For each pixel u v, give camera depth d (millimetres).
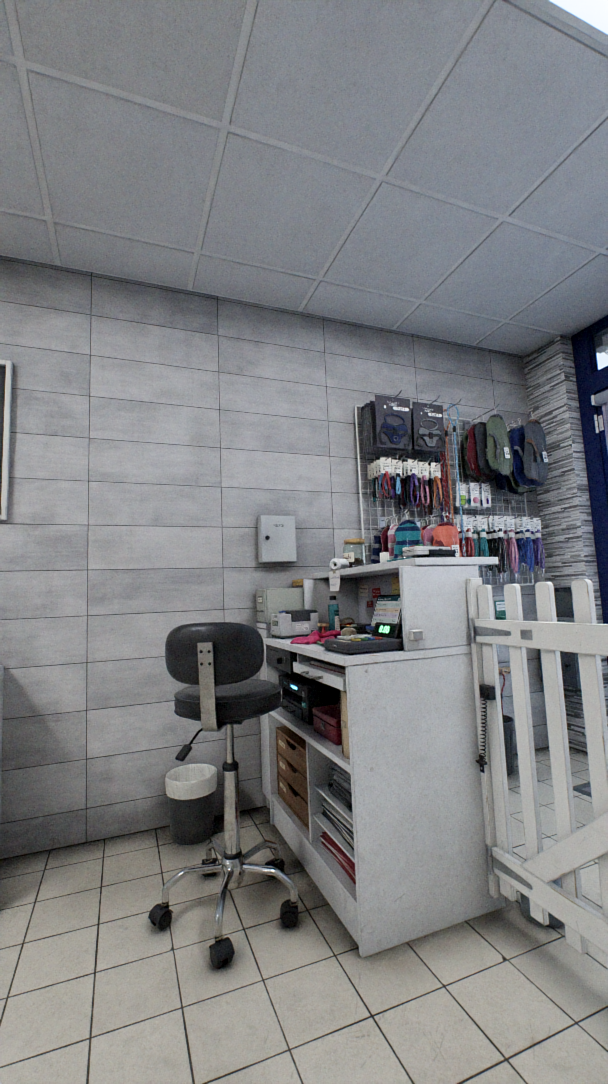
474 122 1553
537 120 1552
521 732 1328
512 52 1348
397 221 1965
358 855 1280
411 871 1331
